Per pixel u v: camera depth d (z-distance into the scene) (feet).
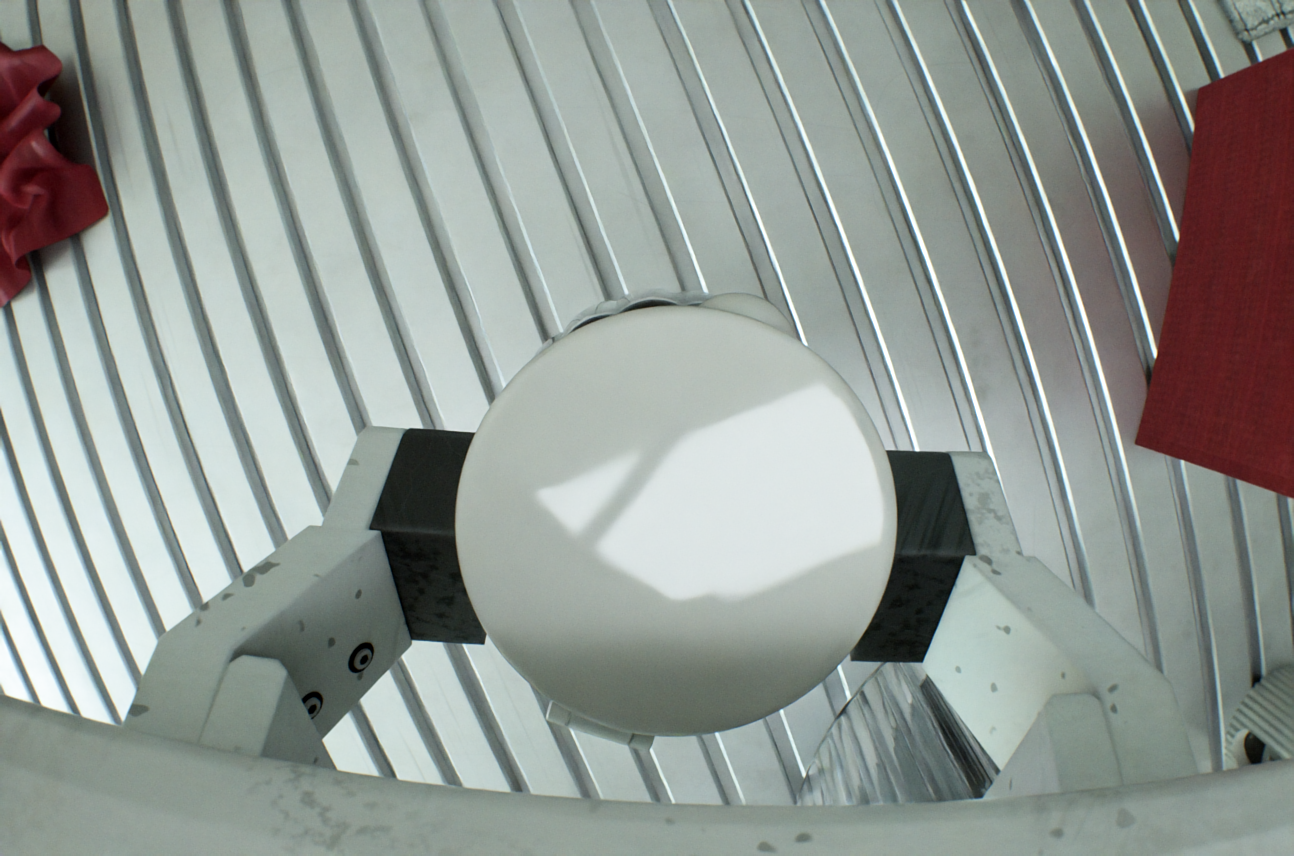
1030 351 1.322
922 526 0.278
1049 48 1.263
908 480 0.295
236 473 1.433
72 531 1.481
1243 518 1.325
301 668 0.261
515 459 0.245
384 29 1.333
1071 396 1.323
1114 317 1.304
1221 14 1.223
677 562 0.247
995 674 0.265
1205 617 1.359
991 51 1.271
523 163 1.344
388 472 0.297
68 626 1.503
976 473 0.296
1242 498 1.318
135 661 1.530
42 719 0.182
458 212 1.359
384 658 0.299
